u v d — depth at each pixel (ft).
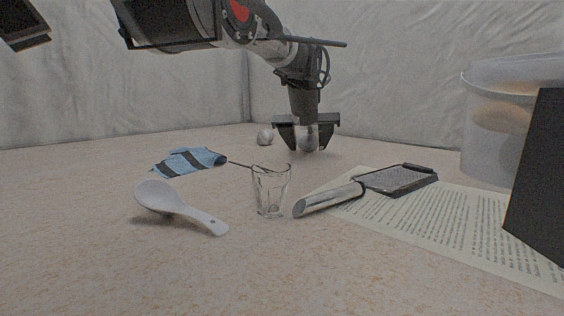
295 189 1.174
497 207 0.977
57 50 2.201
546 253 0.679
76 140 2.404
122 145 2.189
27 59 2.083
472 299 0.549
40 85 2.176
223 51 3.398
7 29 0.479
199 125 3.297
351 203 1.021
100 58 2.431
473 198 1.060
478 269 0.641
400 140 2.239
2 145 2.071
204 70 3.230
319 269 0.644
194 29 0.557
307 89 1.385
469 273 0.627
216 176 1.364
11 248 0.742
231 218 0.908
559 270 0.634
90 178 1.346
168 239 0.781
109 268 0.654
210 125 3.429
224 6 0.520
